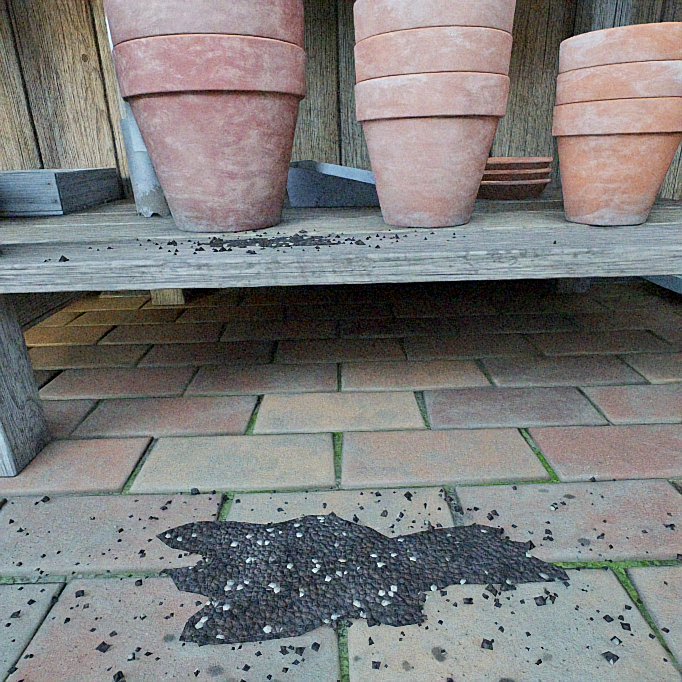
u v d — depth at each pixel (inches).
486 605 13.07
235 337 32.36
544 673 11.35
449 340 30.82
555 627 12.41
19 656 12.23
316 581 13.64
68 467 19.33
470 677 11.32
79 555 15.06
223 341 32.19
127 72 18.97
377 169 21.31
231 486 18.08
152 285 16.65
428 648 12.00
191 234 21.33
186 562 14.73
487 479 18.06
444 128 19.05
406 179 20.37
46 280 16.57
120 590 13.81
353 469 18.71
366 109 19.99
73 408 23.84
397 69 18.48
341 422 22.03
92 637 12.48
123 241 20.10
